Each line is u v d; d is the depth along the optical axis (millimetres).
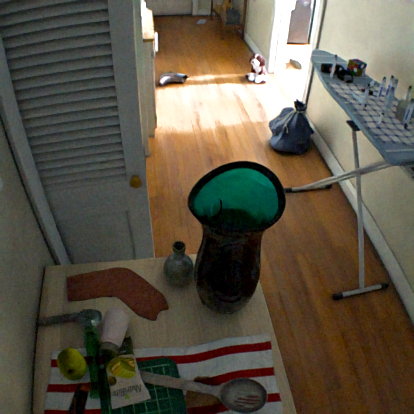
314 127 2845
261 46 3949
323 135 2721
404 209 1814
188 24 4964
